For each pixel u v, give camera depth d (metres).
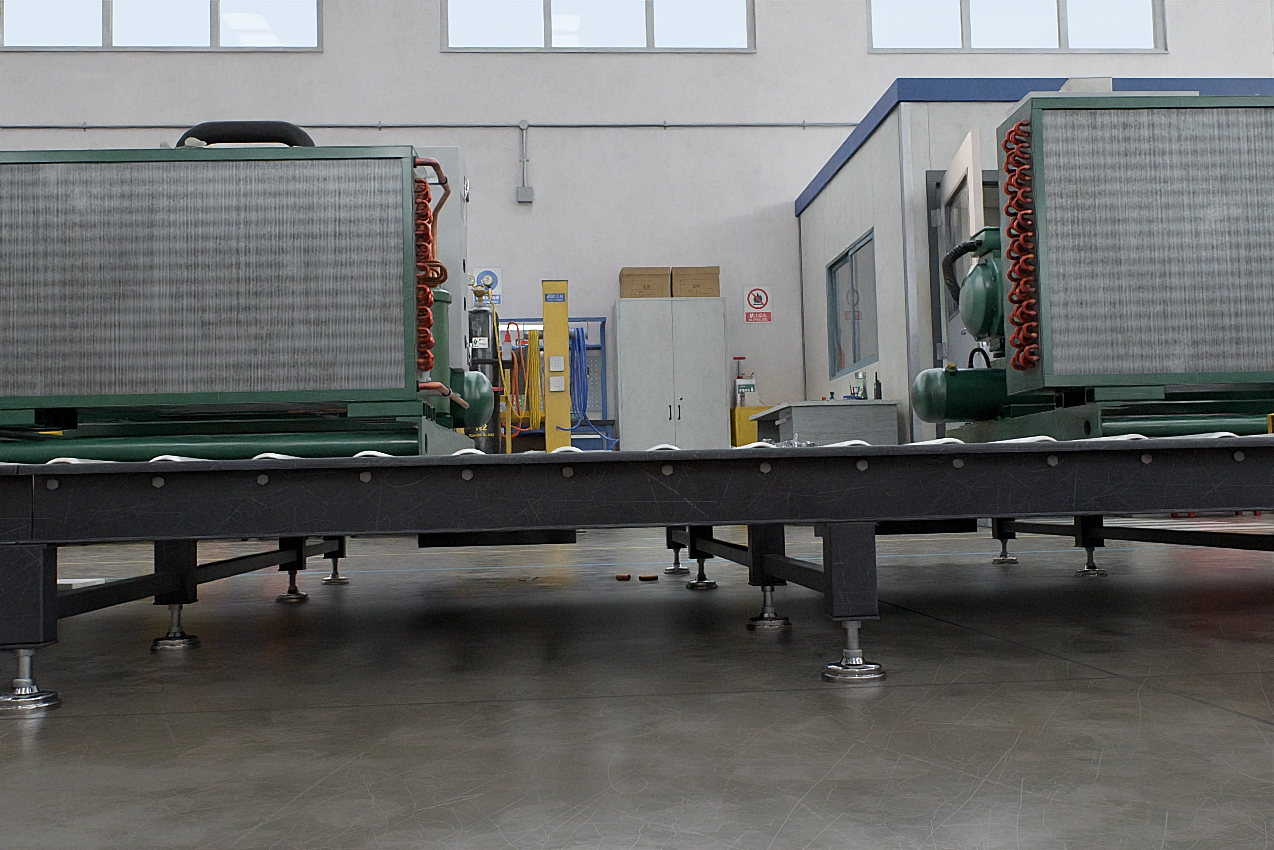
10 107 9.817
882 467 1.377
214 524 1.320
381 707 1.234
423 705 1.239
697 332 9.678
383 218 2.123
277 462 1.292
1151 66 10.545
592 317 9.645
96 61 9.890
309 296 2.111
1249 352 2.211
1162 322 2.208
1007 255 2.281
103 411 2.183
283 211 2.118
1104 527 2.646
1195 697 1.174
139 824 0.802
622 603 2.350
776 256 10.197
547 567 3.616
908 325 7.182
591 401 9.969
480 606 2.362
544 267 10.049
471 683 1.379
